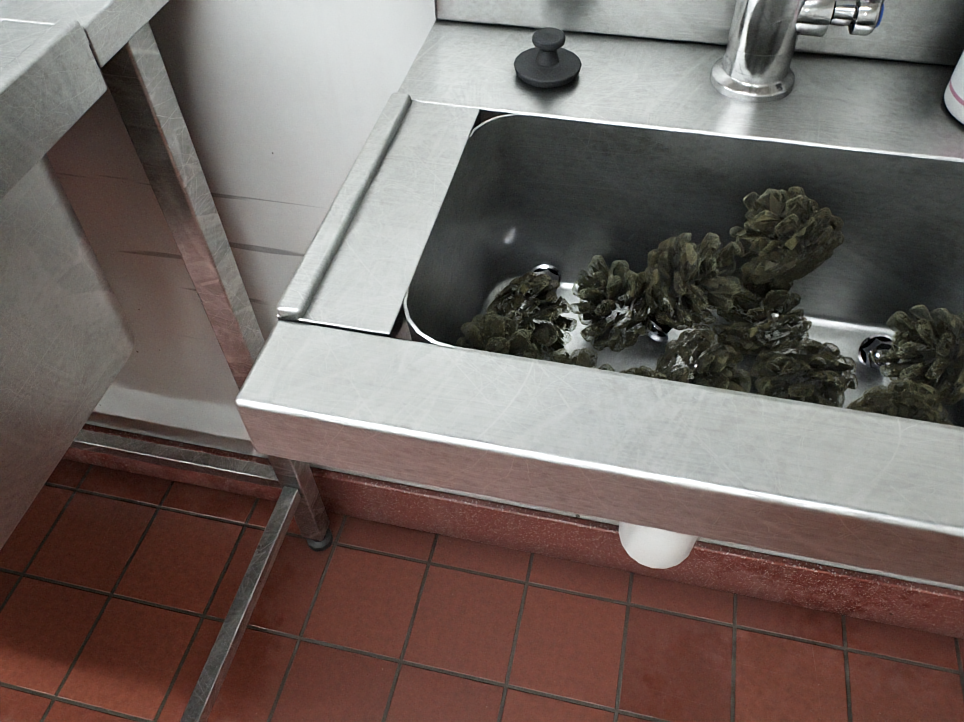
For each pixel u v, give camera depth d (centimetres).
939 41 51.0
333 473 119.3
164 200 70.4
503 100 50.9
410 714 108.0
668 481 32.6
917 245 50.5
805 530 33.0
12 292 56.3
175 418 118.5
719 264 48.5
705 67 52.9
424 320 43.8
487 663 112.2
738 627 114.6
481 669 111.7
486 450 34.0
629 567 119.0
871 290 53.8
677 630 114.5
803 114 49.1
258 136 72.7
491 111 50.5
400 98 50.3
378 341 37.8
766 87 49.7
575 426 34.3
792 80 50.5
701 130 48.3
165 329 100.7
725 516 33.6
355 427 35.0
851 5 46.4
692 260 47.5
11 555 124.9
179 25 65.5
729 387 48.7
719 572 113.7
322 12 61.6
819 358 51.3
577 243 56.6
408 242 42.3
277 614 117.6
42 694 111.0
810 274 54.0
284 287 88.8
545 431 34.2
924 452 33.0
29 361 59.2
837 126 48.2
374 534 125.7
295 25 63.0
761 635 113.8
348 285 40.3
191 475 129.4
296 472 105.8
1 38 49.8
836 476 32.4
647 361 54.6
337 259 41.6
